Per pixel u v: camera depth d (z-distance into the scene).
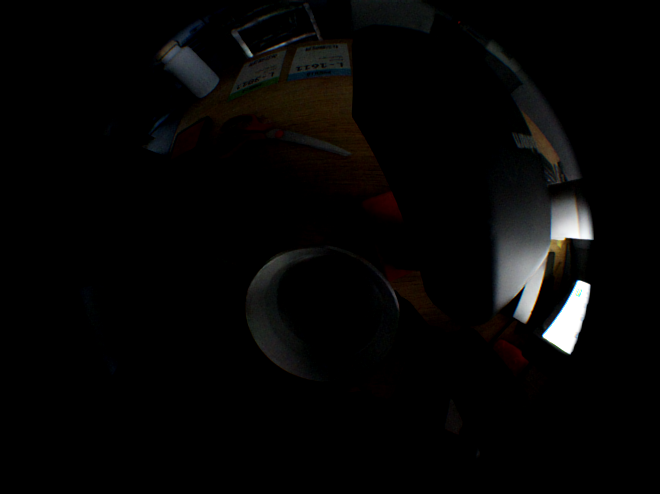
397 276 0.162
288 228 0.180
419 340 0.050
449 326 0.171
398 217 0.158
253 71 0.166
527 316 0.062
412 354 0.054
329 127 0.168
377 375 0.184
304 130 0.171
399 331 0.067
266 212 0.181
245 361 0.201
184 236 0.196
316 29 0.300
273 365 0.196
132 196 0.161
